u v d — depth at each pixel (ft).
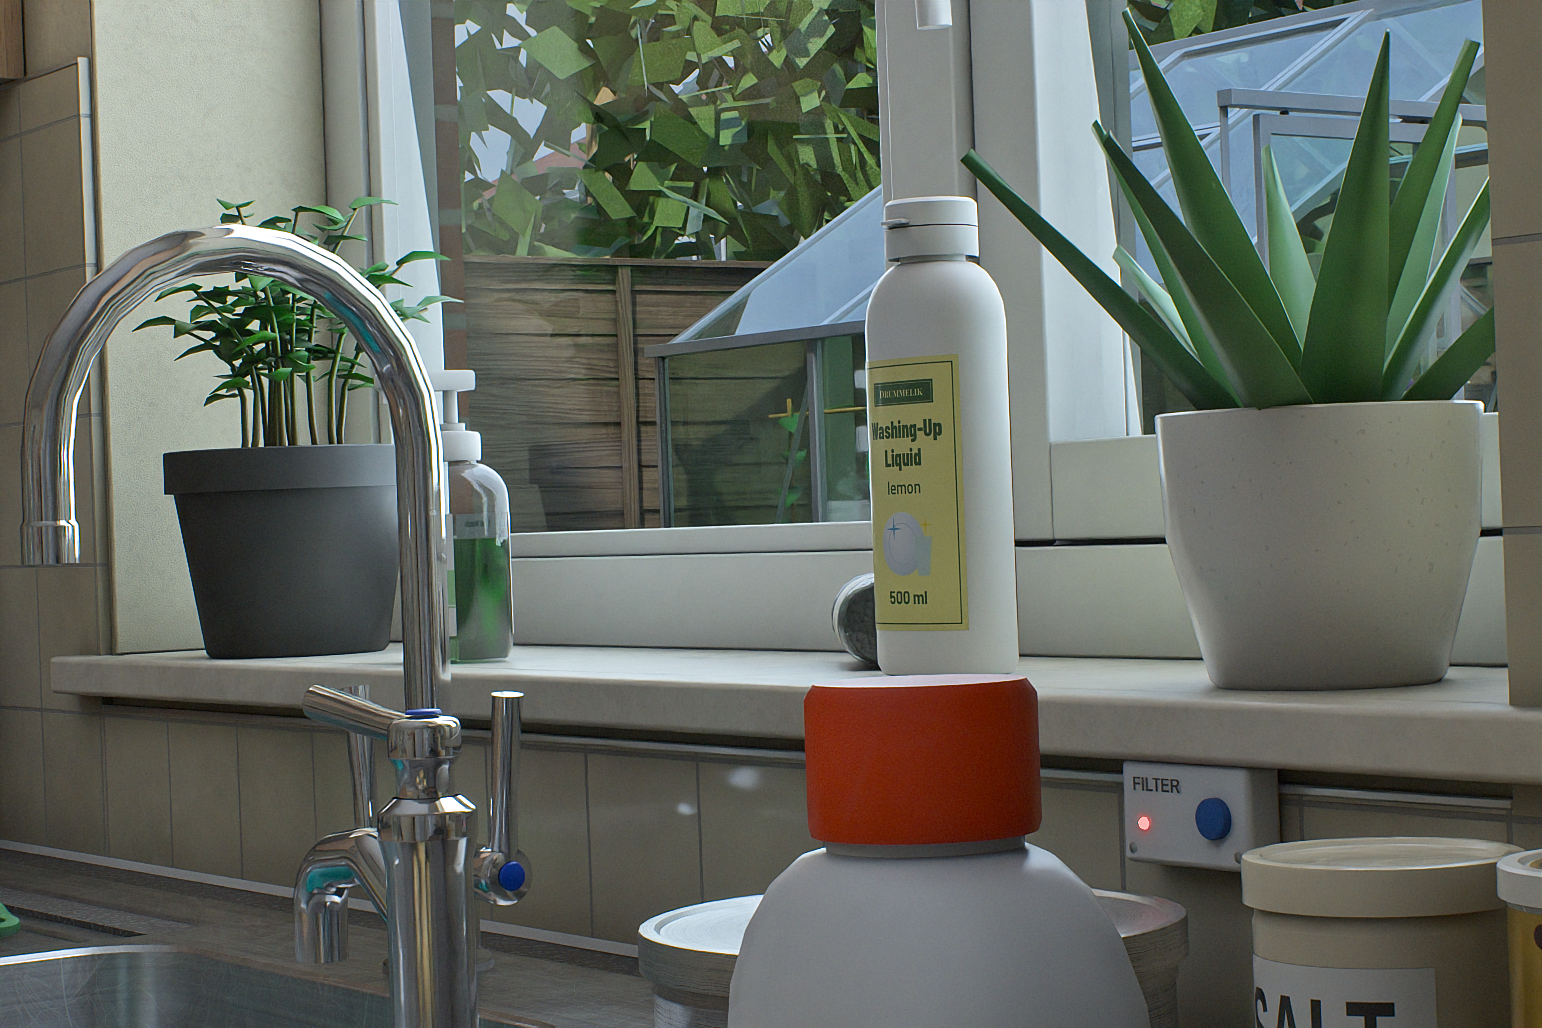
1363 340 3.845
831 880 1.416
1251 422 3.832
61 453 4.467
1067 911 1.380
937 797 1.396
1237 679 3.927
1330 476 3.803
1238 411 3.841
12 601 7.075
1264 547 3.838
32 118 6.897
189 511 6.223
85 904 5.970
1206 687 4.022
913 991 1.351
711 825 4.780
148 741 6.485
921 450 4.443
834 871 1.417
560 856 5.148
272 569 6.151
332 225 6.456
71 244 6.740
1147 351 4.013
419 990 3.712
